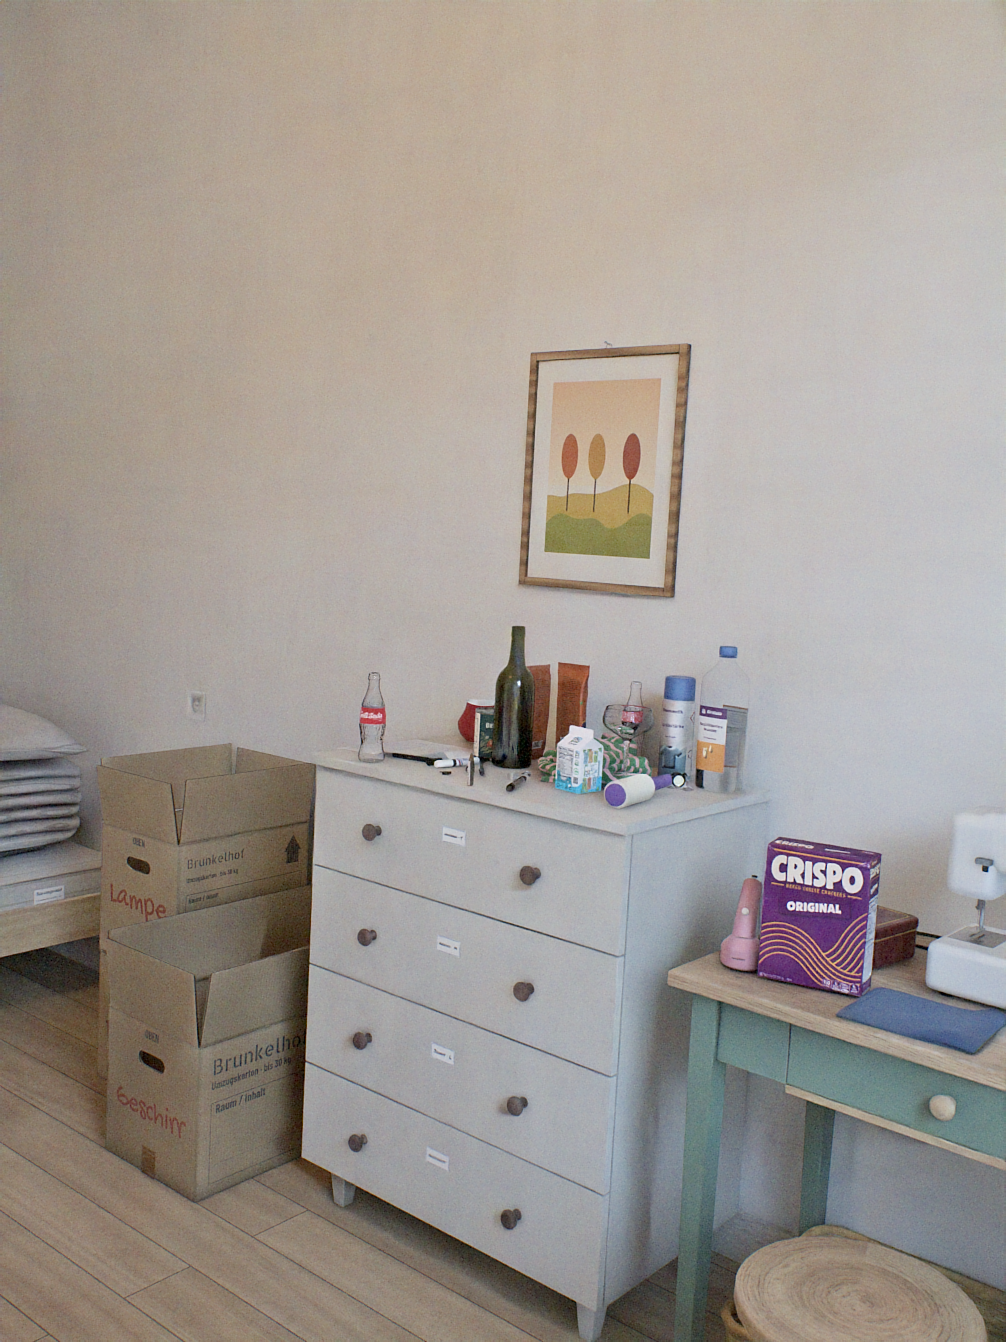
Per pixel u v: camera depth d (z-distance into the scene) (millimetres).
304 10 3269
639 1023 2248
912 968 2130
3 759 3603
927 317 2287
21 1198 2711
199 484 3634
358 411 3214
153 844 3103
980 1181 2299
